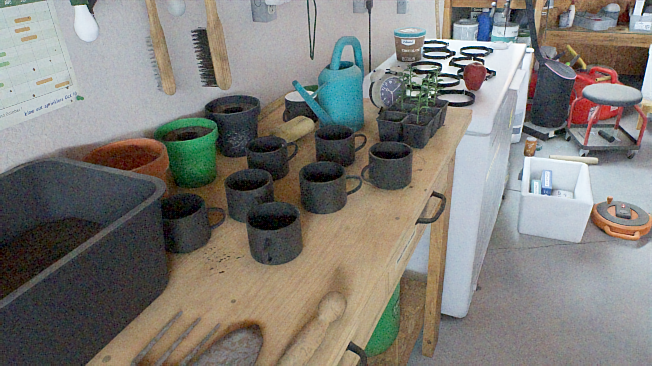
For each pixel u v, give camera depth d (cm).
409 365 168.1
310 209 90.6
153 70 102.3
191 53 111.8
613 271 205.3
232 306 70.3
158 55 97.3
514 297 194.6
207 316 68.8
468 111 132.6
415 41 189.6
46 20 79.3
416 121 114.2
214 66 109.1
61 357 57.7
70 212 81.0
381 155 102.2
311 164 93.9
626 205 237.4
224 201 96.6
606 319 182.1
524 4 306.7
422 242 172.9
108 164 90.5
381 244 81.7
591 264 209.9
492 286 200.9
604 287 197.1
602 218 229.8
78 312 58.4
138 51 97.8
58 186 79.1
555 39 387.2
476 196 155.2
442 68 184.2
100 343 63.3
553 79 306.4
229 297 72.0
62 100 84.5
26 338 52.4
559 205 217.0
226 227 88.4
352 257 79.0
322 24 168.6
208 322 67.8
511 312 187.6
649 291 193.9
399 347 142.6
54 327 55.5
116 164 91.7
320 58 171.8
